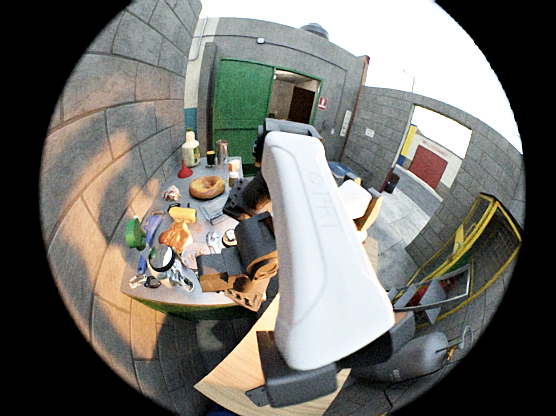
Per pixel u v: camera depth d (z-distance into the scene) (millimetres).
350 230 77
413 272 1253
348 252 65
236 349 210
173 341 296
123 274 218
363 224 262
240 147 2265
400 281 1165
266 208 301
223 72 1384
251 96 1821
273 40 1351
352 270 58
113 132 204
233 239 461
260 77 1678
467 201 665
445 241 960
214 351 506
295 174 100
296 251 66
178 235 397
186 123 1806
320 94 2169
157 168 598
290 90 5289
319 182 97
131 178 360
